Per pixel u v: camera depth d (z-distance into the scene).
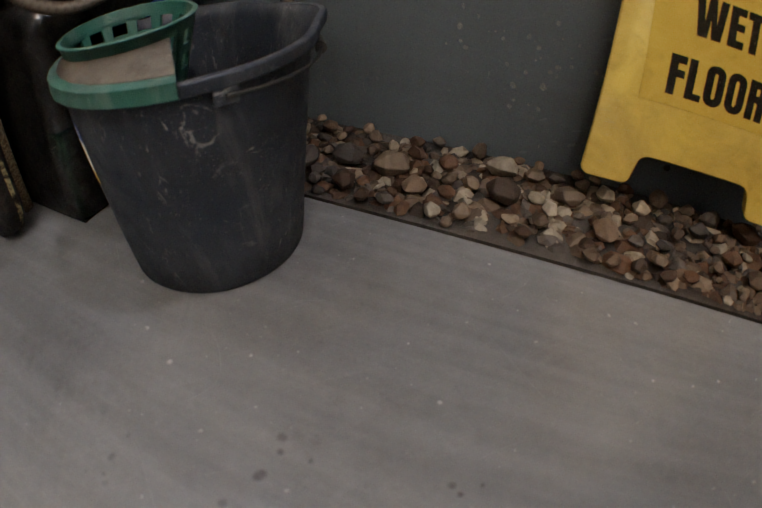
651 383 0.494
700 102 0.554
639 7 0.528
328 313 0.576
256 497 0.413
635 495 0.402
